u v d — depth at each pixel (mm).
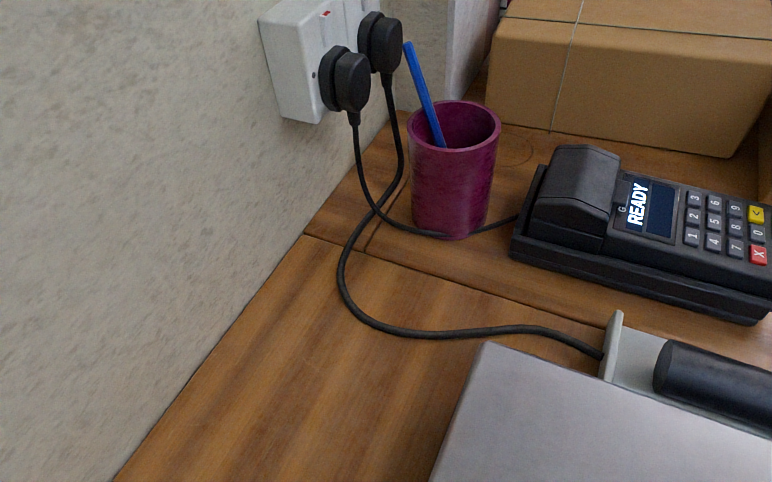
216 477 298
